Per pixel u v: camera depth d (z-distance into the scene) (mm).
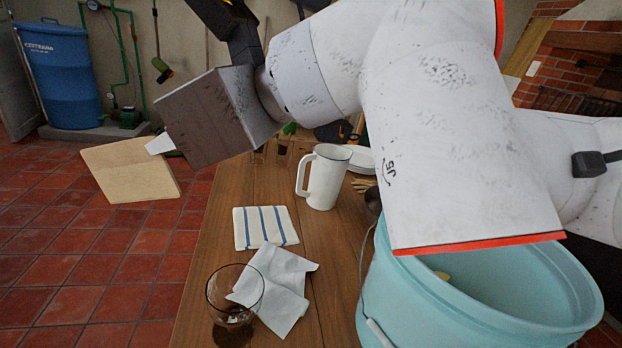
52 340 1060
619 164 133
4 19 2115
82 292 1244
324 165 788
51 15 2235
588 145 138
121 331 1131
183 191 2042
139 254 1482
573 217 150
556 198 131
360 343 520
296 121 219
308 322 538
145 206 1824
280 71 182
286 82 183
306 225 800
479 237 107
